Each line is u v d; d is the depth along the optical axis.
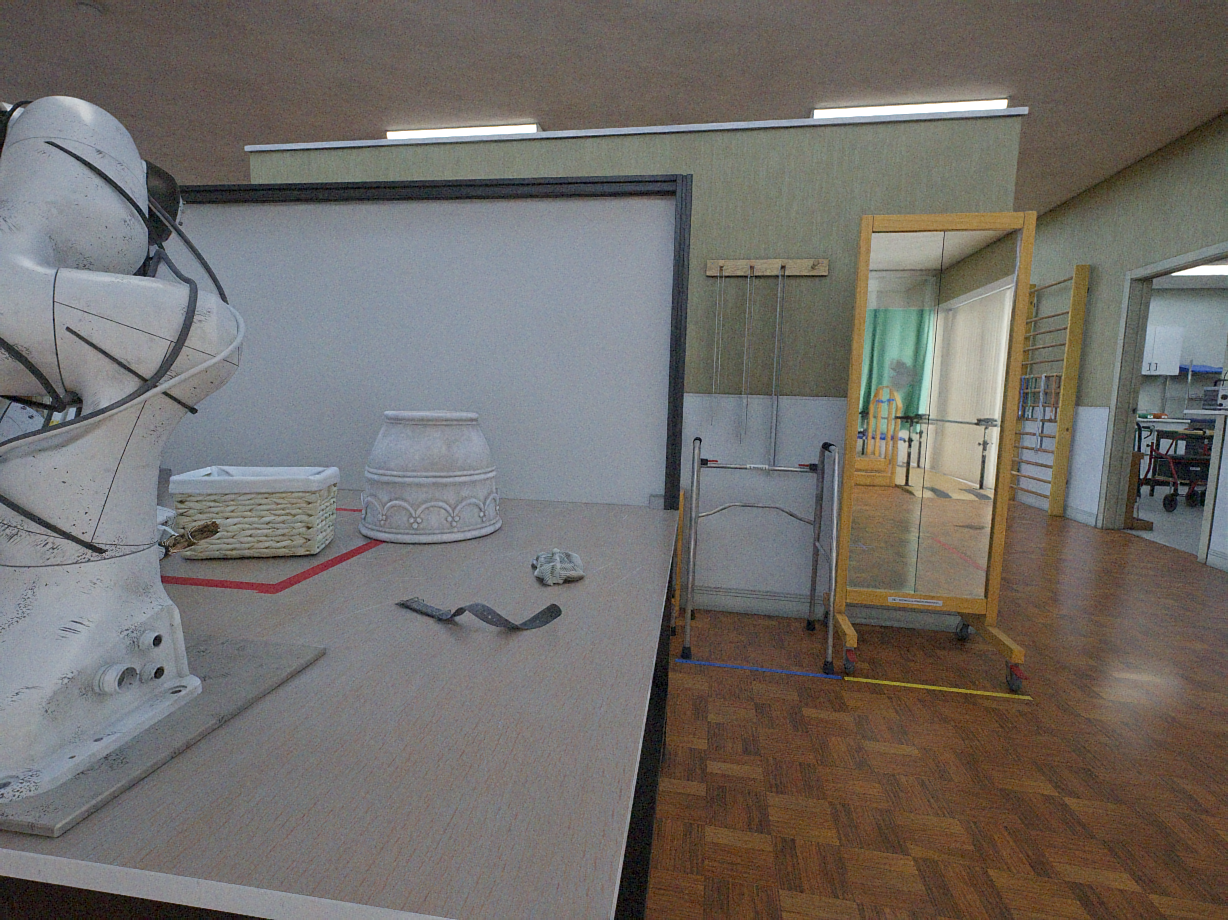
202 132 4.743
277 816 0.414
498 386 1.646
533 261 1.598
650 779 1.212
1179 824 1.452
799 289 2.626
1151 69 3.496
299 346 1.722
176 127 4.667
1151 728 1.885
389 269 1.659
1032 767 1.661
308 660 0.637
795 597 2.746
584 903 0.350
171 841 0.389
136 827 0.401
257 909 0.356
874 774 1.607
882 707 1.961
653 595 0.893
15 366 0.466
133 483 0.520
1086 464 5.233
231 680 0.584
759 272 2.633
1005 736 1.812
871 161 2.527
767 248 2.633
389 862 0.376
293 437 1.752
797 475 2.695
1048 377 5.750
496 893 0.356
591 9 3.084
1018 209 6.022
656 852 1.310
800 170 2.579
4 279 0.460
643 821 1.092
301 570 0.966
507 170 2.802
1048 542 4.433
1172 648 2.524
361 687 0.595
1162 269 4.447
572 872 0.373
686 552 2.819
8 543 0.477
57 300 0.472
